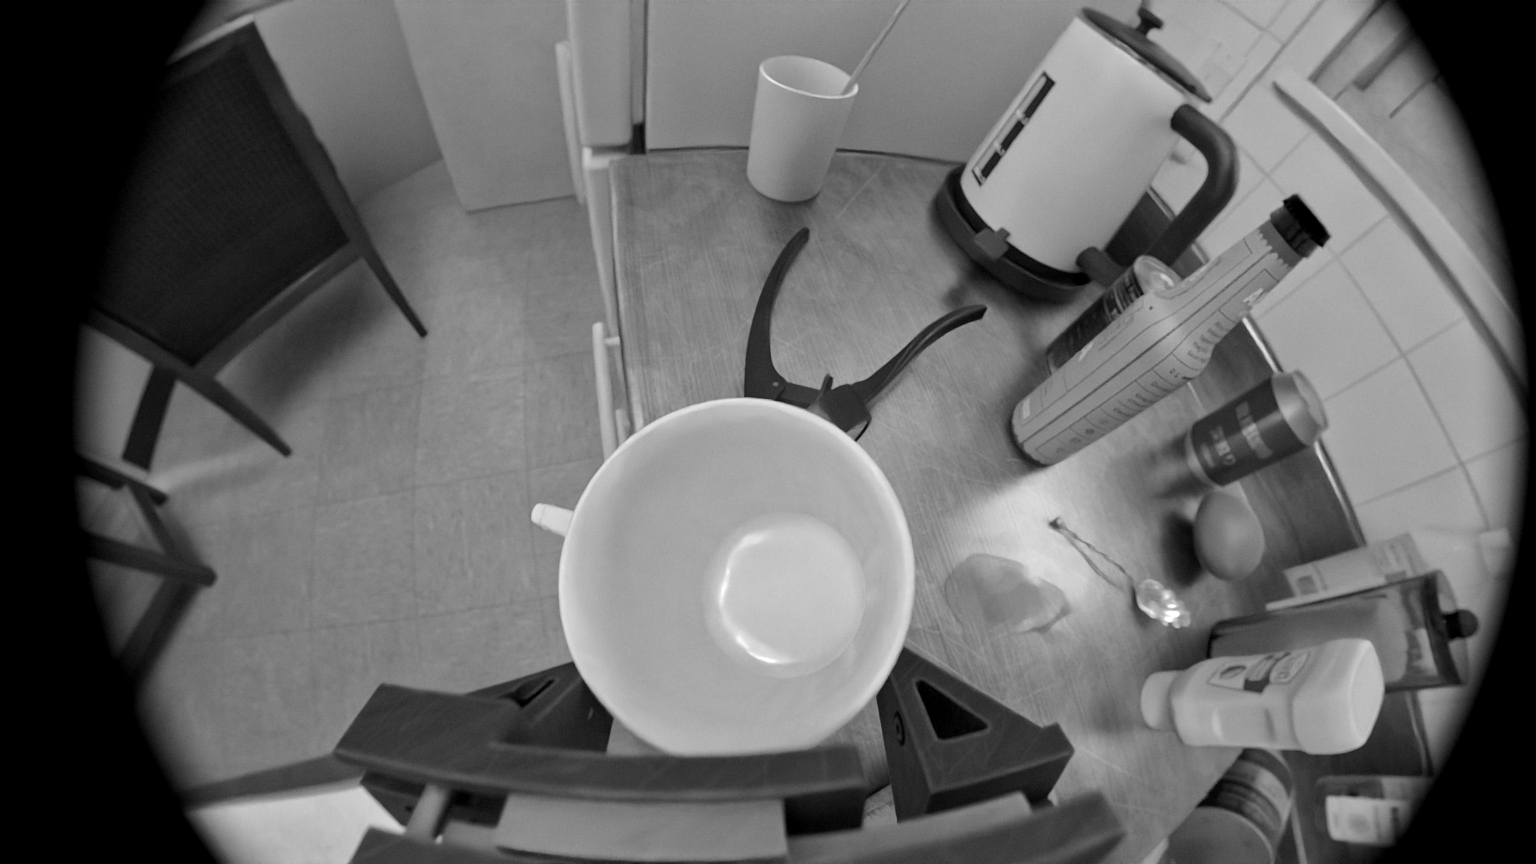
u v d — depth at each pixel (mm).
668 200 345
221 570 653
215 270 506
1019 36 360
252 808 97
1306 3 190
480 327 1136
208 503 699
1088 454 324
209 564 645
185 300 473
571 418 1088
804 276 336
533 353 1140
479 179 1214
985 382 330
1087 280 399
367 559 804
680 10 284
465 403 1033
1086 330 307
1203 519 293
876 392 265
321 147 831
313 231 689
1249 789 219
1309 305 278
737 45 326
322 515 806
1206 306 172
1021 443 303
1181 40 311
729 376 284
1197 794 213
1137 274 258
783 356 299
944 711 93
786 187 358
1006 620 251
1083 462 319
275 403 870
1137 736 229
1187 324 183
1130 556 291
